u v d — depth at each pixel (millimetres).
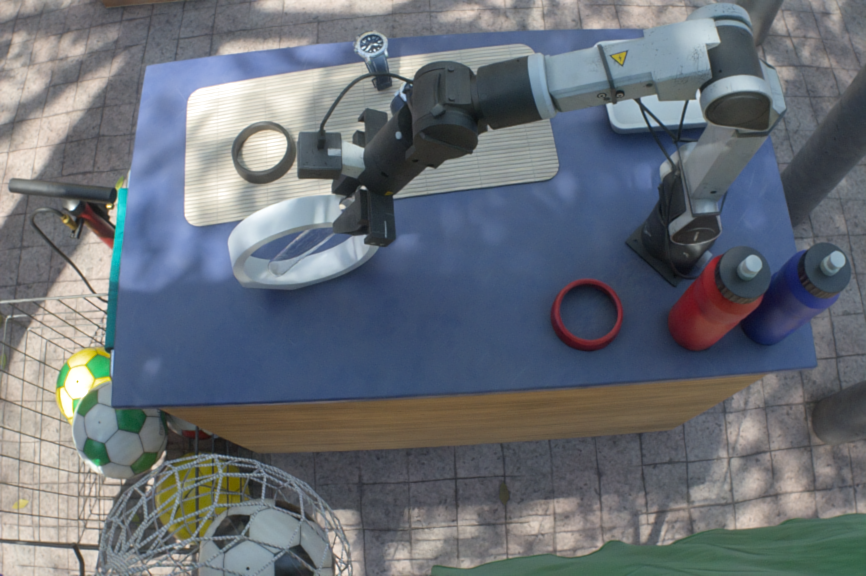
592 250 997
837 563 288
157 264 1010
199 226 1025
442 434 1437
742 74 577
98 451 1388
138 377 963
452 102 639
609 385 948
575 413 1283
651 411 1324
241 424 1231
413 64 1090
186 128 1075
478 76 639
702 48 584
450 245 1005
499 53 1091
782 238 995
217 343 974
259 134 1062
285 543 923
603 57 614
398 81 1081
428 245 1006
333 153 726
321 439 1434
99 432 1385
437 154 682
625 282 982
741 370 942
